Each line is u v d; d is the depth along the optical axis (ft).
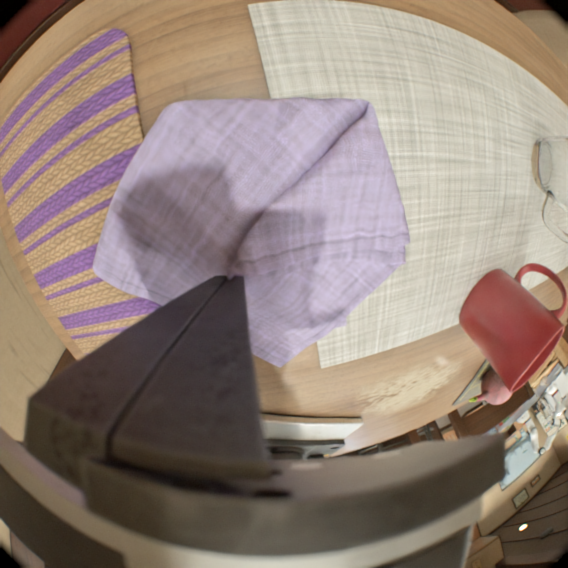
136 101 0.263
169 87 0.267
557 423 3.350
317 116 0.297
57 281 0.409
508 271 0.584
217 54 0.247
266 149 0.315
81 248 0.383
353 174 0.328
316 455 0.998
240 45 0.242
